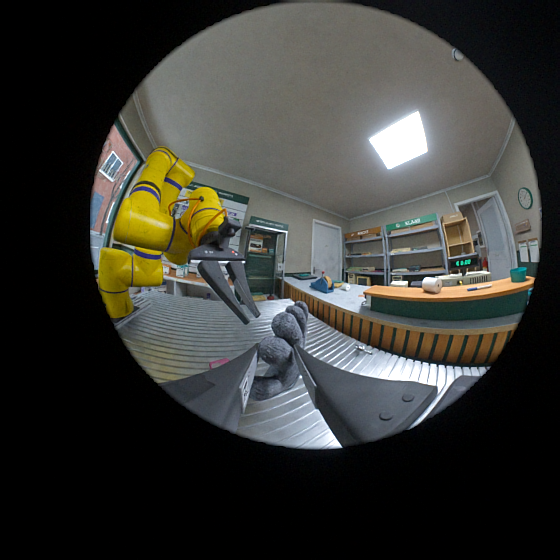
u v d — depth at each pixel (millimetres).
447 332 146
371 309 524
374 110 594
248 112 608
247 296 150
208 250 145
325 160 1250
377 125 725
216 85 279
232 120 637
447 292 247
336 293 918
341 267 2556
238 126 717
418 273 1282
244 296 149
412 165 1079
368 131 809
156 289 361
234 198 1368
